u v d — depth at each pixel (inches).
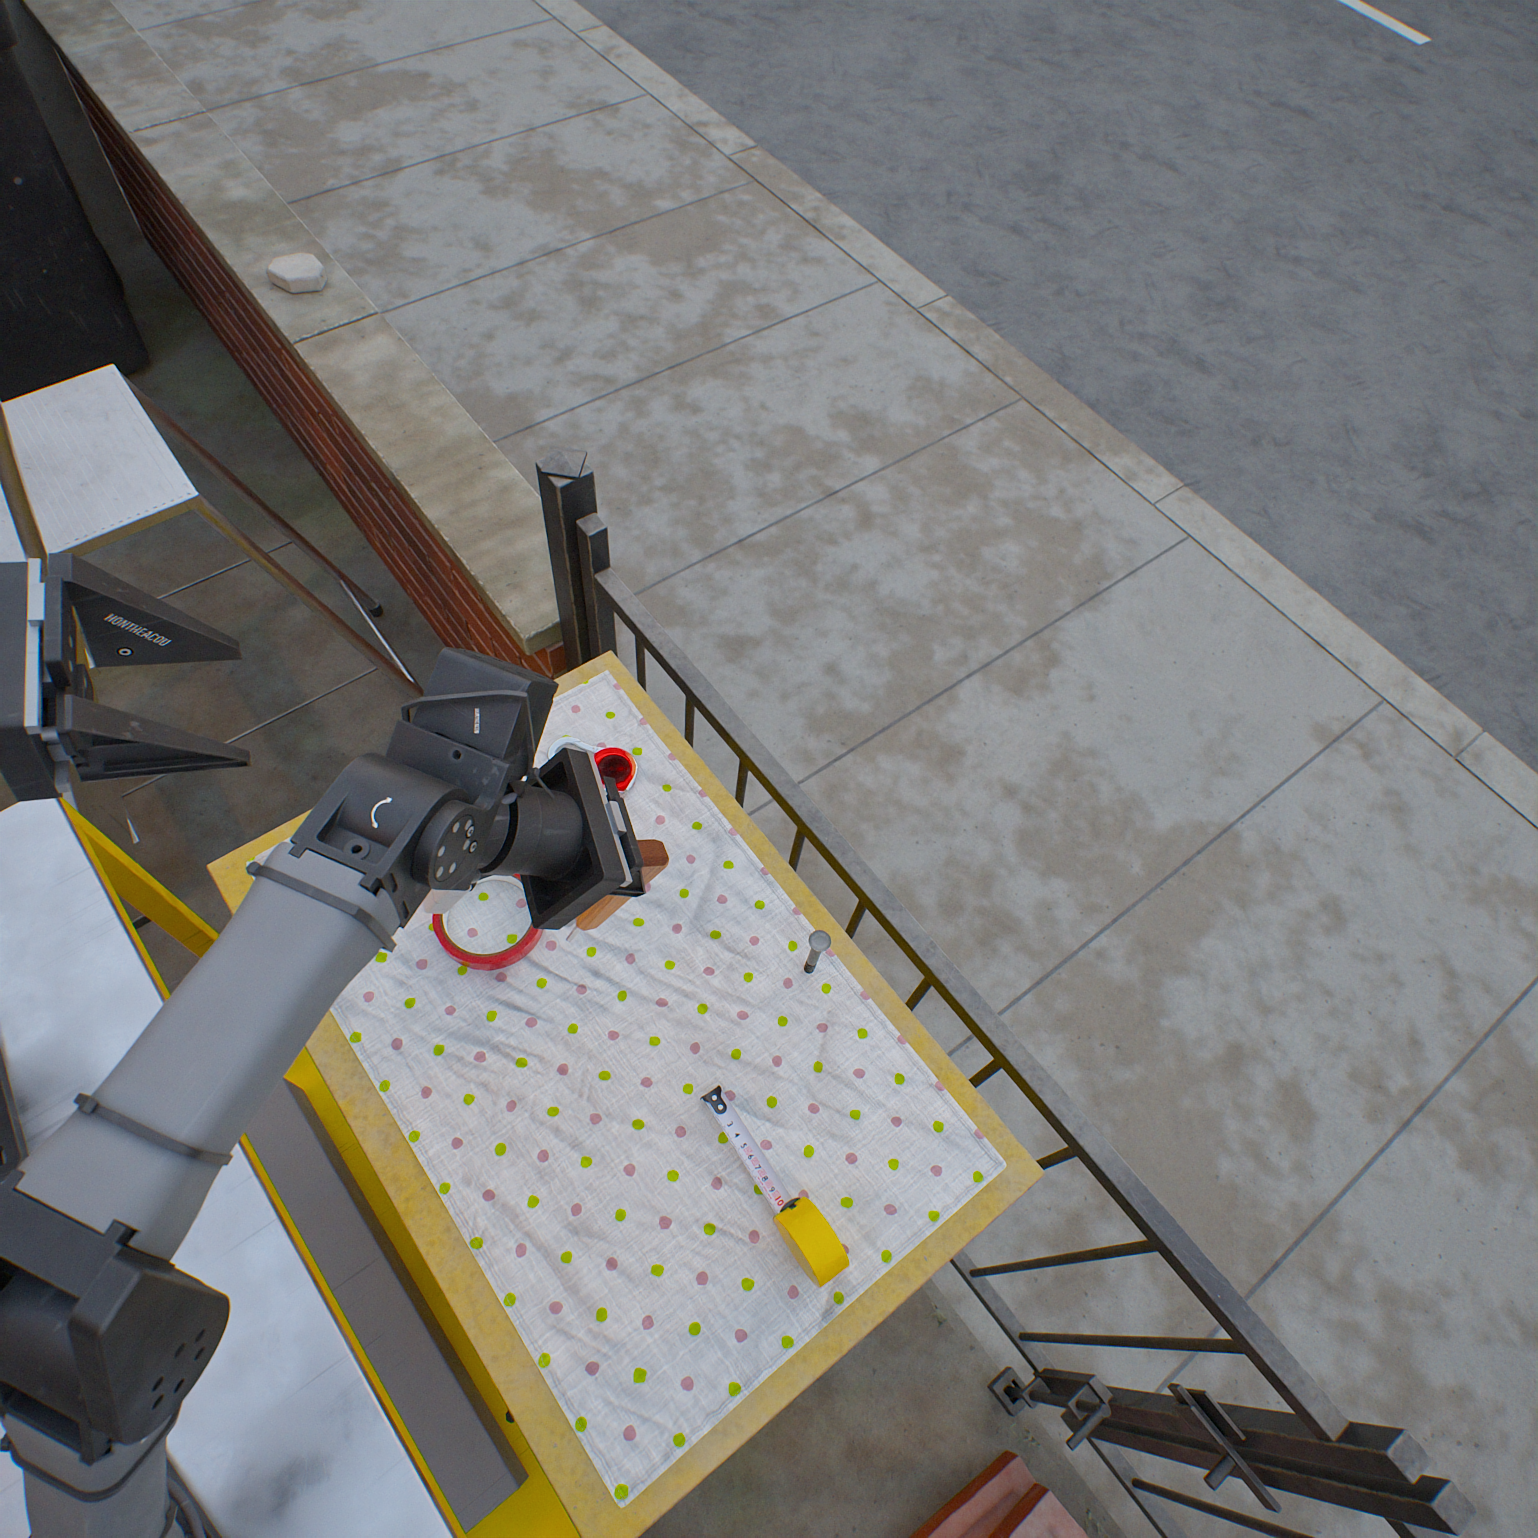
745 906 35.79
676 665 45.50
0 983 31.88
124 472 51.21
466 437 61.60
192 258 88.09
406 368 64.30
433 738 21.15
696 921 35.37
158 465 51.68
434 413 62.44
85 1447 15.99
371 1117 31.37
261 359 85.55
